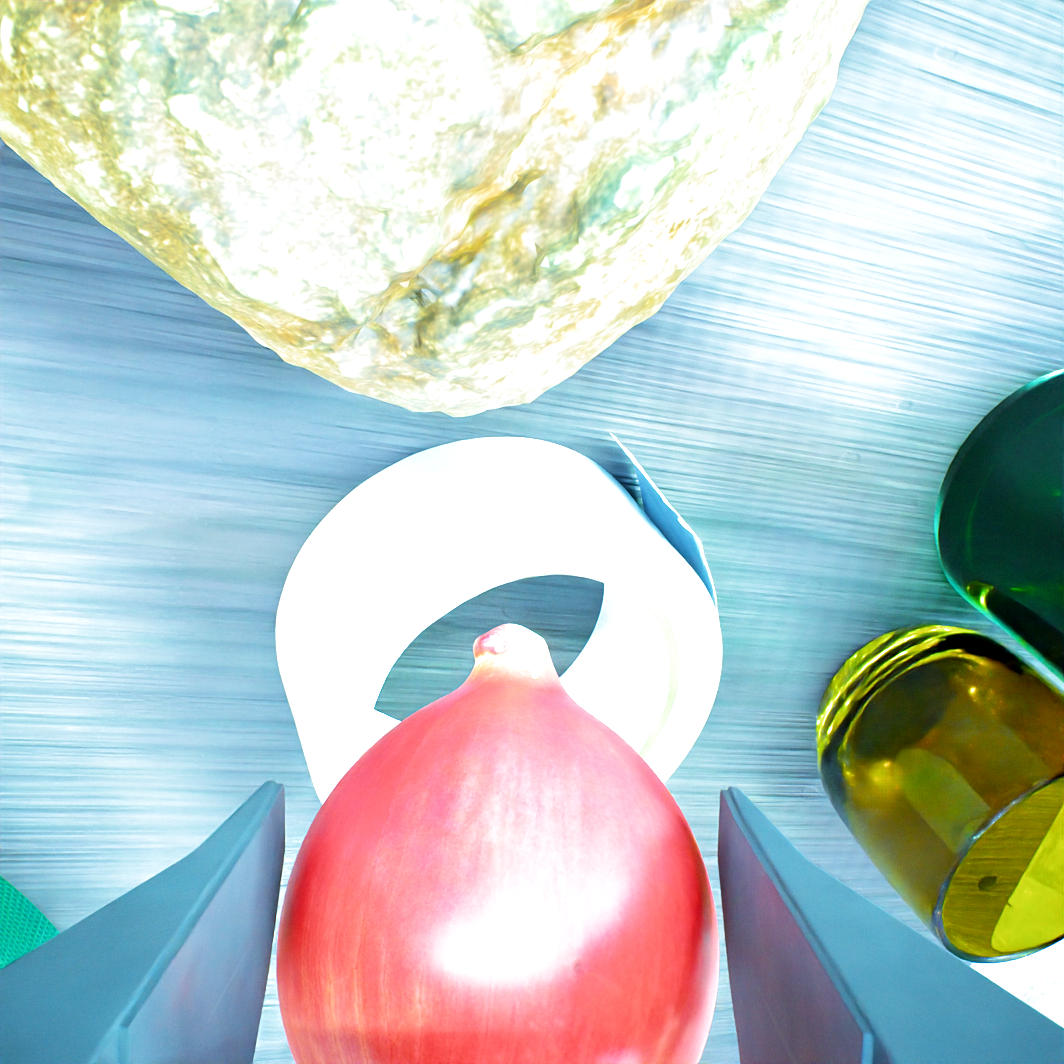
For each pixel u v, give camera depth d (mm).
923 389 371
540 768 187
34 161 223
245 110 198
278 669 343
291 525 322
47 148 217
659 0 203
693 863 194
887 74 316
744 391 350
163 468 303
